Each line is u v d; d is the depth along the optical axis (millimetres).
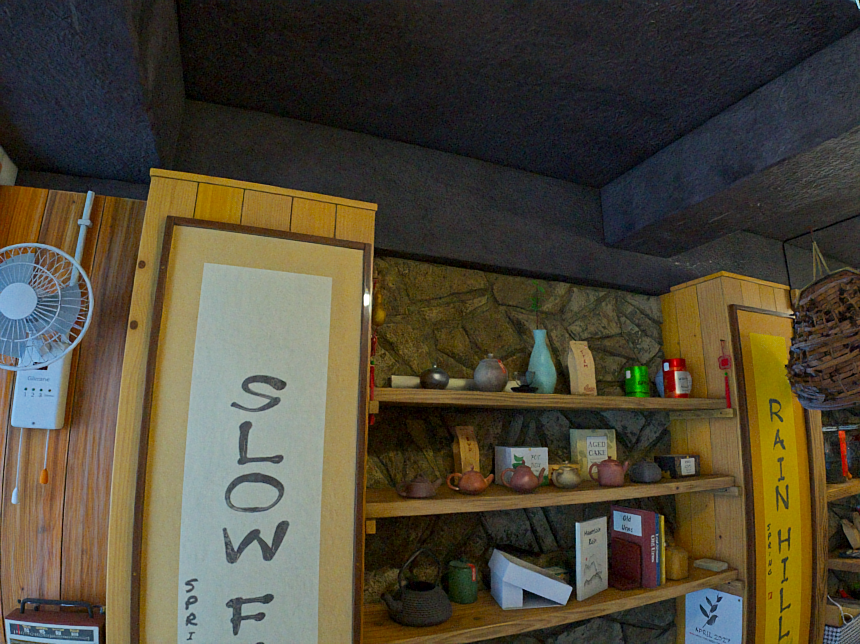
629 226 1649
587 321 1746
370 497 1153
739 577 1450
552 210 1710
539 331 1447
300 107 1362
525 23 1047
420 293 1514
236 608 895
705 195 1357
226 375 976
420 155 1548
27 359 921
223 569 902
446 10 1017
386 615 1178
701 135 1375
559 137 1497
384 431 1398
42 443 943
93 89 833
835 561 1905
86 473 966
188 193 1025
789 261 2250
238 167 1319
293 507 974
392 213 1470
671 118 1368
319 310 1074
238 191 1067
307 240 1083
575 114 1378
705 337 1693
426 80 1250
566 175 1730
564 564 1544
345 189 1427
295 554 957
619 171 1689
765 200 1347
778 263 2205
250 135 1349
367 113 1393
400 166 1512
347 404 1057
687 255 1942
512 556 1385
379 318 1151
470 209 1579
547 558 1522
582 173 1713
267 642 902
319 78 1241
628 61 1149
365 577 1296
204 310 984
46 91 822
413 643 1042
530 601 1272
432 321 1524
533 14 1019
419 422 1440
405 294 1509
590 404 1347
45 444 945
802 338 1455
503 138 1511
